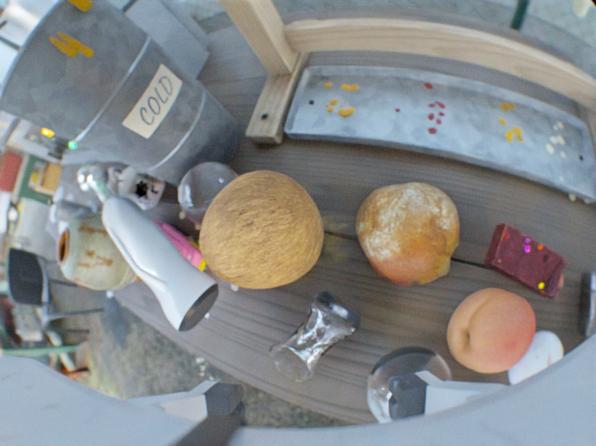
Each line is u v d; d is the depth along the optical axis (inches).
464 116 8.69
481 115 8.35
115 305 57.07
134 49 5.74
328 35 9.12
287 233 6.98
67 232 9.63
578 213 5.91
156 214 14.54
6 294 56.20
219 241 7.27
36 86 3.67
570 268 5.87
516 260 6.42
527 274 6.14
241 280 7.81
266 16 8.06
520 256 6.37
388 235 7.31
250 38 9.19
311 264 8.14
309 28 8.91
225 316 11.43
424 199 7.00
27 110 4.13
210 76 15.51
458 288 8.03
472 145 8.43
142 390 49.07
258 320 10.79
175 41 12.88
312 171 11.11
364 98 10.63
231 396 2.71
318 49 10.28
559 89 5.21
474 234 8.10
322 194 10.74
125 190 12.63
